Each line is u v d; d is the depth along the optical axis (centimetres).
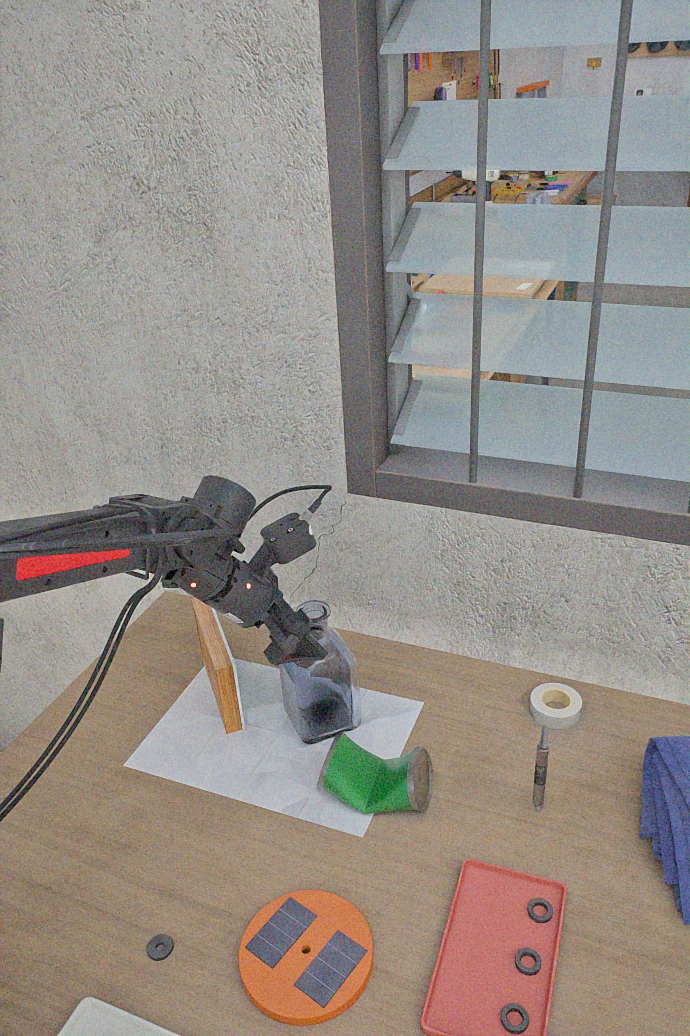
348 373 98.7
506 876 80.1
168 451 115.8
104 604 137.9
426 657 109.2
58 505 130.2
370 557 111.2
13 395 122.2
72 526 60.4
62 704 104.9
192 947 75.8
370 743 96.5
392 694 103.5
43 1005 71.9
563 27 77.0
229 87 87.4
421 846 84.0
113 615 138.4
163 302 103.9
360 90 82.7
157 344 107.5
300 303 96.6
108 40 90.0
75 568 64.8
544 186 393.7
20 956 75.9
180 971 73.9
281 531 86.5
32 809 90.6
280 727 99.4
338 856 83.4
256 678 107.3
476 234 85.4
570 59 614.4
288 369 101.7
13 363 119.0
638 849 82.4
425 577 109.2
